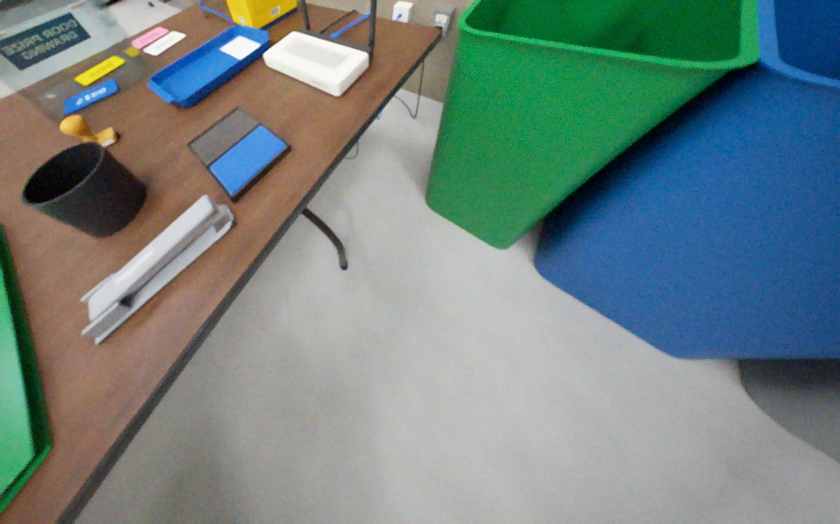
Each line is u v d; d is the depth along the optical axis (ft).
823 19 2.012
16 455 0.770
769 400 2.101
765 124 1.229
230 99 1.707
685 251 1.723
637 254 1.917
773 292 1.603
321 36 1.863
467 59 1.785
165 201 1.255
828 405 1.881
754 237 1.491
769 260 1.519
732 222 1.500
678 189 1.541
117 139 1.607
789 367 2.035
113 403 0.829
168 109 1.750
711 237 1.597
